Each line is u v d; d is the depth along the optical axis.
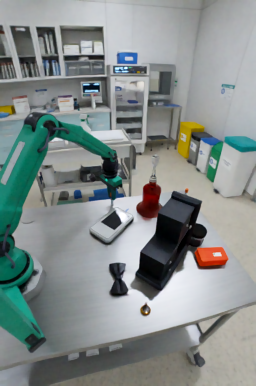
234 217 2.155
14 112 3.086
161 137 3.841
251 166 2.211
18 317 0.306
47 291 0.571
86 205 0.943
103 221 0.811
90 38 2.766
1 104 3.090
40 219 0.855
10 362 0.417
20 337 0.334
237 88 2.393
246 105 2.297
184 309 0.524
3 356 0.426
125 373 1.007
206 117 3.210
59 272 0.632
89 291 0.577
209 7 2.670
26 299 0.530
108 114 3.054
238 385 0.967
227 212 2.233
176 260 0.651
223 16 2.436
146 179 2.880
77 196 2.181
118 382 0.975
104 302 0.548
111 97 2.834
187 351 1.036
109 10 2.630
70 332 0.474
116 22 2.733
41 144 0.449
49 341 0.454
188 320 0.497
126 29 2.812
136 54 2.635
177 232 0.569
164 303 0.543
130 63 2.693
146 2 2.655
